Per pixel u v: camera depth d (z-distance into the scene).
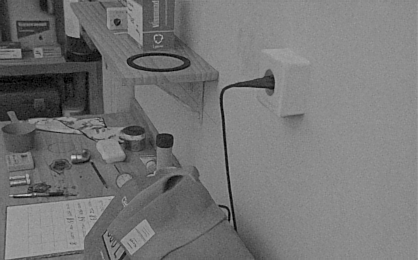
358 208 0.760
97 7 1.715
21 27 2.586
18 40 2.606
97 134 1.775
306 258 0.909
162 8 1.282
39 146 1.700
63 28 2.798
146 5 1.266
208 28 1.232
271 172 1.000
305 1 0.840
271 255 1.033
